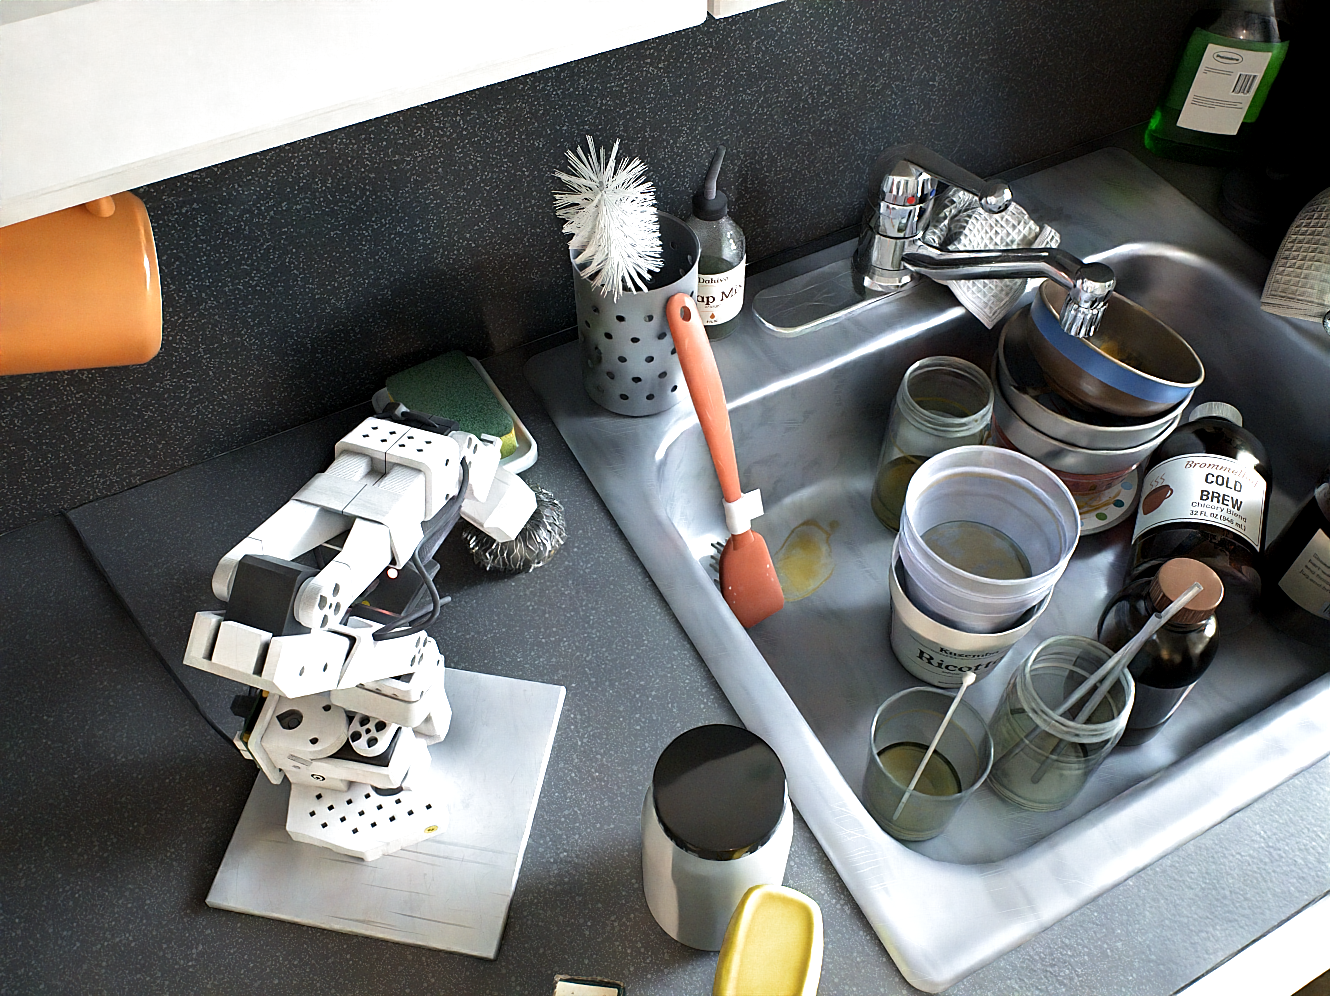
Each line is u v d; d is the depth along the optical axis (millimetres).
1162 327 922
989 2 898
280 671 463
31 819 675
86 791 686
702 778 532
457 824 663
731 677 728
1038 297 874
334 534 539
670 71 799
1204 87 1003
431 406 828
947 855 795
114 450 803
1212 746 698
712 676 733
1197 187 1046
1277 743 698
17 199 330
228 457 851
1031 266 793
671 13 391
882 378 946
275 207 728
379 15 341
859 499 992
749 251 973
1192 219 1014
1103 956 622
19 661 743
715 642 744
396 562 533
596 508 818
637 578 780
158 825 673
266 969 621
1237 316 977
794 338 922
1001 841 800
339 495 529
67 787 688
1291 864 653
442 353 888
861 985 614
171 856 661
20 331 456
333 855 652
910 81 919
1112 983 613
